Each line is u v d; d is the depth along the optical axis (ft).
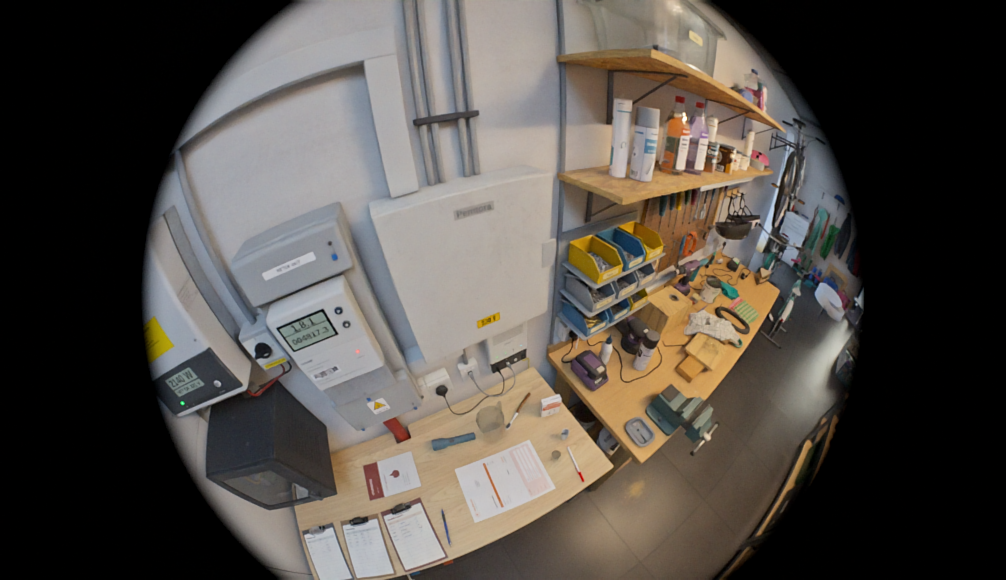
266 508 1.639
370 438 3.155
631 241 2.933
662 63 1.176
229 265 1.355
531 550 3.790
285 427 1.790
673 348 3.765
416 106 1.464
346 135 1.402
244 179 1.164
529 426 3.217
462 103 1.585
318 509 2.261
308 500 1.871
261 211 1.339
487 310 2.362
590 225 2.894
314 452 2.064
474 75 1.547
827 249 7.647
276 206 1.387
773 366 5.990
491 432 3.185
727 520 3.281
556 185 2.427
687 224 4.016
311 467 1.864
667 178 2.249
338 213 1.415
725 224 4.759
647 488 4.435
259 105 0.971
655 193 1.960
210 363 1.146
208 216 1.103
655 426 2.875
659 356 3.687
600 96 2.064
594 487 4.410
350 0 0.839
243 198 1.219
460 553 2.050
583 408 5.097
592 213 2.860
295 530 2.044
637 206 3.187
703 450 4.774
